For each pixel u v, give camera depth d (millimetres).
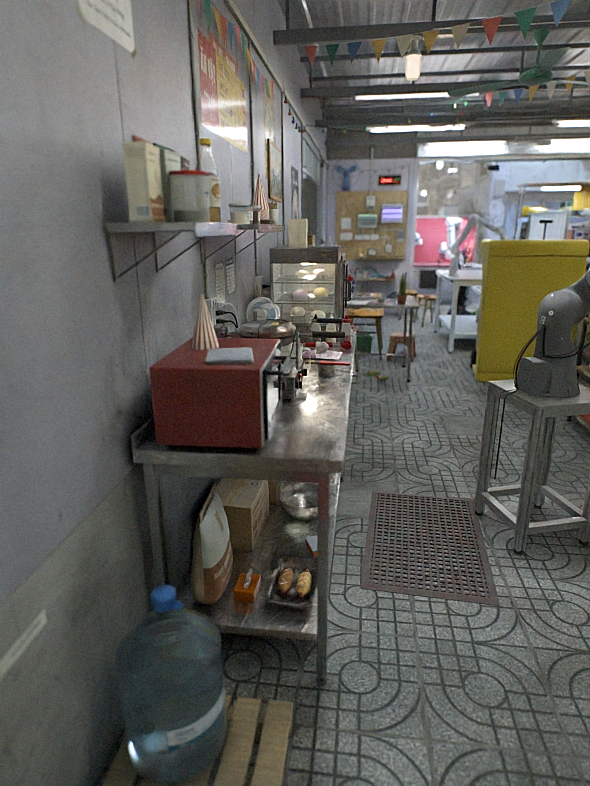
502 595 2092
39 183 1064
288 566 1915
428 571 2233
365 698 1639
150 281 1632
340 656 1800
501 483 3002
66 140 1154
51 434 1134
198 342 1609
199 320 1603
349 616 1985
